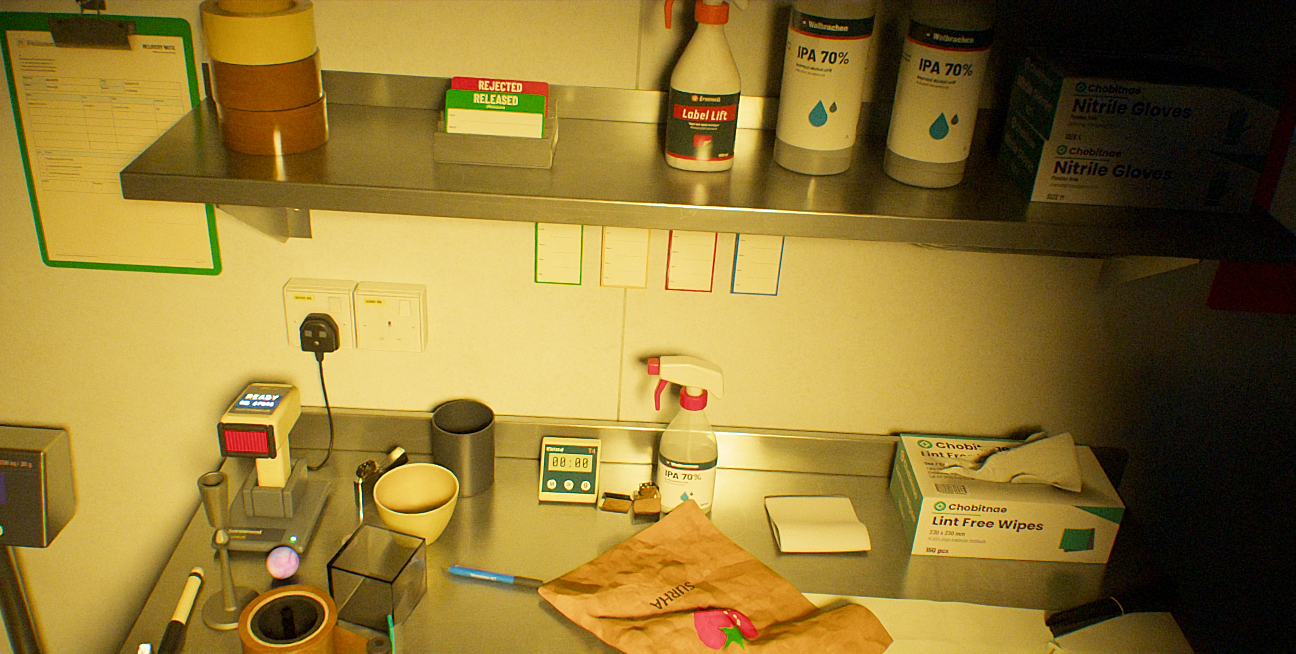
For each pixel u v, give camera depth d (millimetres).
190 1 1263
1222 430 1533
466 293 1437
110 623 1710
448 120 1167
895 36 1278
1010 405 1515
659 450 1401
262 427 1242
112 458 1562
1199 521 1608
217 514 1158
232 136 1152
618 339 1469
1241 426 1530
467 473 1414
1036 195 1163
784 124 1192
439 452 1410
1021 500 1349
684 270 1407
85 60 1281
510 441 1498
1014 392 1505
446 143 1156
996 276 1423
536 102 1169
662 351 1477
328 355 1482
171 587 1259
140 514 1609
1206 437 1539
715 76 1142
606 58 1291
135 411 1525
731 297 1439
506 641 1216
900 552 1387
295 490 1353
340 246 1406
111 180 1352
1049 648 1250
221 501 1153
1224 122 1127
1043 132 1143
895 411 1521
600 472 1494
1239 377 1493
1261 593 1675
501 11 1267
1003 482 1391
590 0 1260
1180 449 1548
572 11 1266
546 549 1352
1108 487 1383
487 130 1168
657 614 1260
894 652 1235
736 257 1398
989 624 1282
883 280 1426
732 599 1286
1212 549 1633
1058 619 1276
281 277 1427
